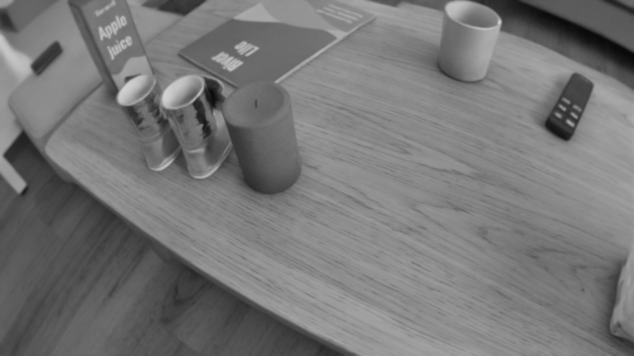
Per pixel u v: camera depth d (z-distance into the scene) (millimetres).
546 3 1212
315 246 376
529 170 419
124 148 469
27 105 691
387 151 443
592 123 465
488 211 389
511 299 330
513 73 529
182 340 724
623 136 449
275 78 522
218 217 400
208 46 586
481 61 481
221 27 621
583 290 325
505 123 465
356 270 359
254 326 745
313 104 495
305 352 710
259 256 372
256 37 591
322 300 343
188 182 429
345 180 421
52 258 838
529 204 391
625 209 377
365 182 419
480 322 320
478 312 326
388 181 418
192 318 755
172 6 1616
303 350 713
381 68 535
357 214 396
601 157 427
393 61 545
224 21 646
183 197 417
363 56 554
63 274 810
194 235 387
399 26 606
